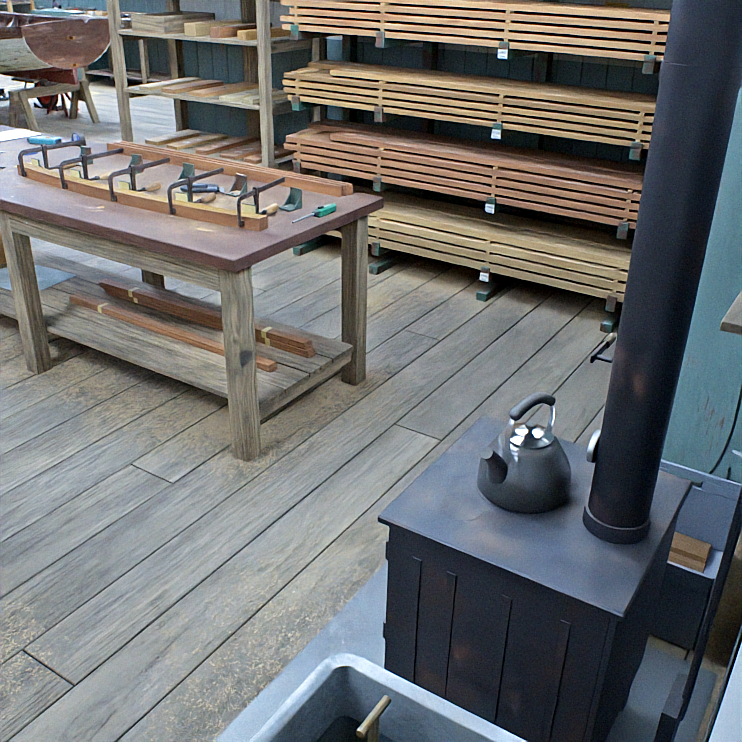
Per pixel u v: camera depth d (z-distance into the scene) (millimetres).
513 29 3841
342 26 4444
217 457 3076
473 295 4541
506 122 4078
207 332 3580
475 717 1127
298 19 4458
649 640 2295
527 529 1622
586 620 1484
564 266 4167
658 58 3543
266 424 3292
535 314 4324
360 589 2458
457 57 4671
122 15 10173
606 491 1559
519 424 1718
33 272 3456
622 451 1504
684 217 1288
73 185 3265
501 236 4319
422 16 4100
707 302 2618
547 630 1545
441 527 1624
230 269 2633
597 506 1589
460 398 3510
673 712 1156
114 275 4165
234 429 3013
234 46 5498
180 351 3411
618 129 3785
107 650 2226
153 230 2861
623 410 1472
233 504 2821
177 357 3361
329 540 2662
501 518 1652
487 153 4297
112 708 2056
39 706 2055
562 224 4648
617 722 2043
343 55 4945
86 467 3000
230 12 5409
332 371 3432
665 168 1272
